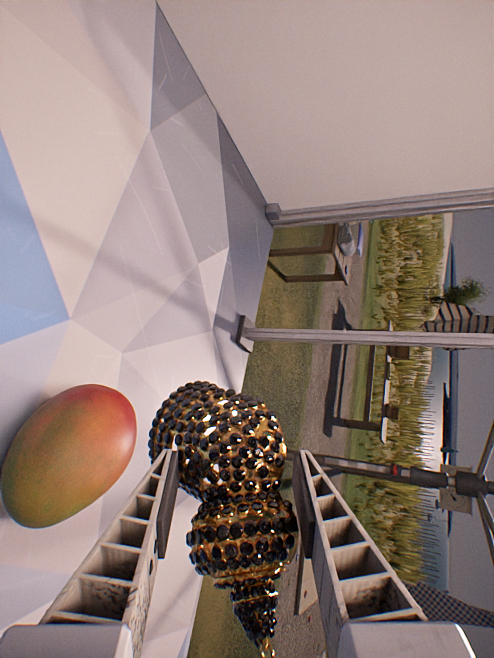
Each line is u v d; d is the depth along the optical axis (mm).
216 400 157
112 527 112
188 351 684
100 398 413
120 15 538
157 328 612
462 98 646
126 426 420
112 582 96
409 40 583
